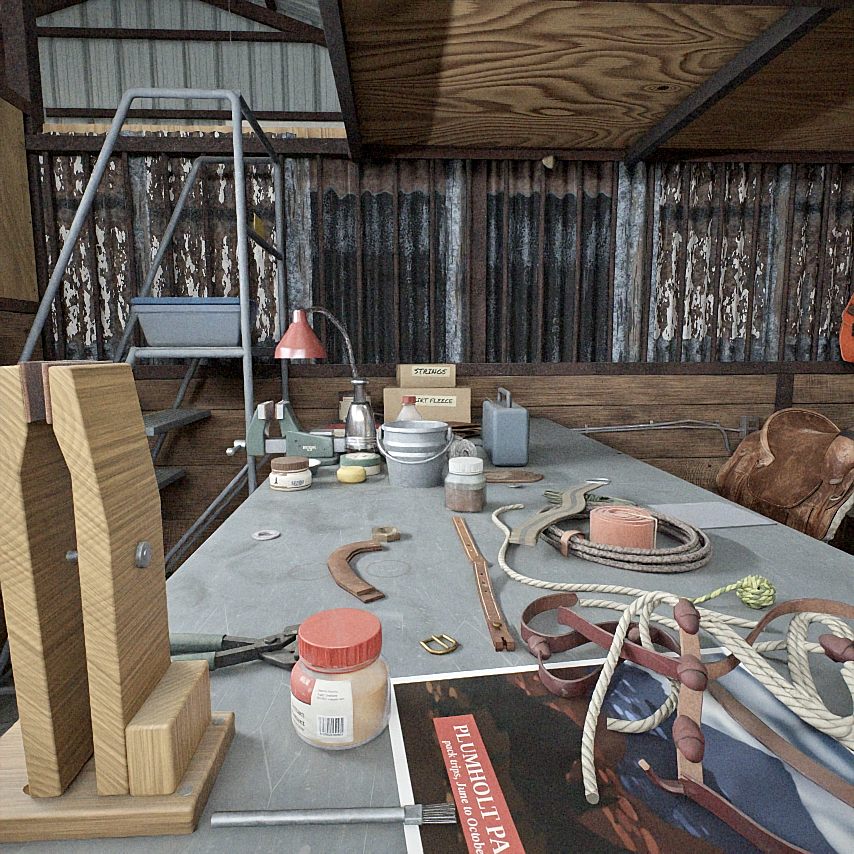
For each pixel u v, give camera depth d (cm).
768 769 41.5
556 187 254.7
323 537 93.9
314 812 36.9
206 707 43.3
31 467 34.9
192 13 527.4
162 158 239.0
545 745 44.2
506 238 250.0
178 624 64.3
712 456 265.7
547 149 243.2
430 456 125.5
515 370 255.8
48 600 36.1
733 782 40.3
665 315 264.7
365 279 256.1
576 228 252.3
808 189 260.5
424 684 52.3
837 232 264.3
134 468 39.0
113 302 252.2
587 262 259.6
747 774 41.1
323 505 113.3
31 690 35.5
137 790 36.7
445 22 149.1
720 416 263.5
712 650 57.9
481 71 175.5
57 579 37.1
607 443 262.4
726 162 251.0
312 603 69.4
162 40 529.3
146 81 532.5
